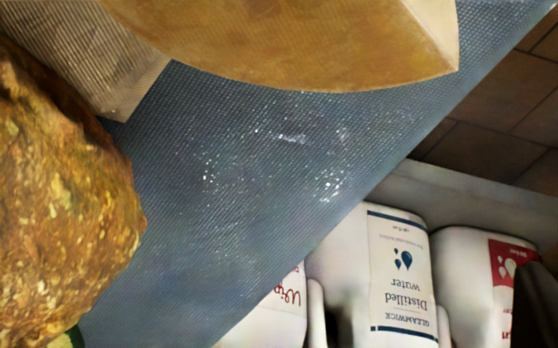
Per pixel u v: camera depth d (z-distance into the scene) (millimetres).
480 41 400
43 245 374
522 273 129
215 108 426
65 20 380
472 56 407
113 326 562
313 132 440
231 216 485
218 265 518
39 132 369
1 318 374
